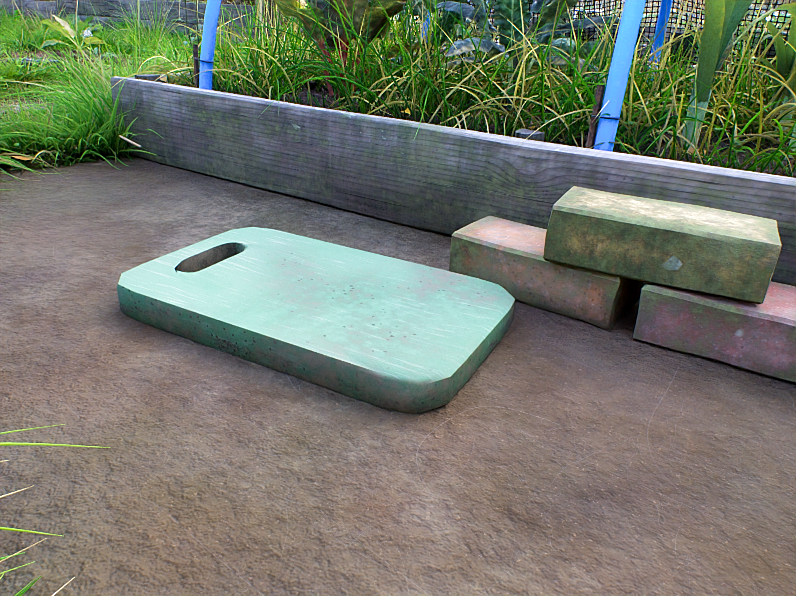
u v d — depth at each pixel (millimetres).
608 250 638
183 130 1194
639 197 695
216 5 1173
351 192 1006
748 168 785
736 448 498
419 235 936
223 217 977
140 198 1051
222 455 465
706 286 604
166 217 965
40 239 858
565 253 662
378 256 756
